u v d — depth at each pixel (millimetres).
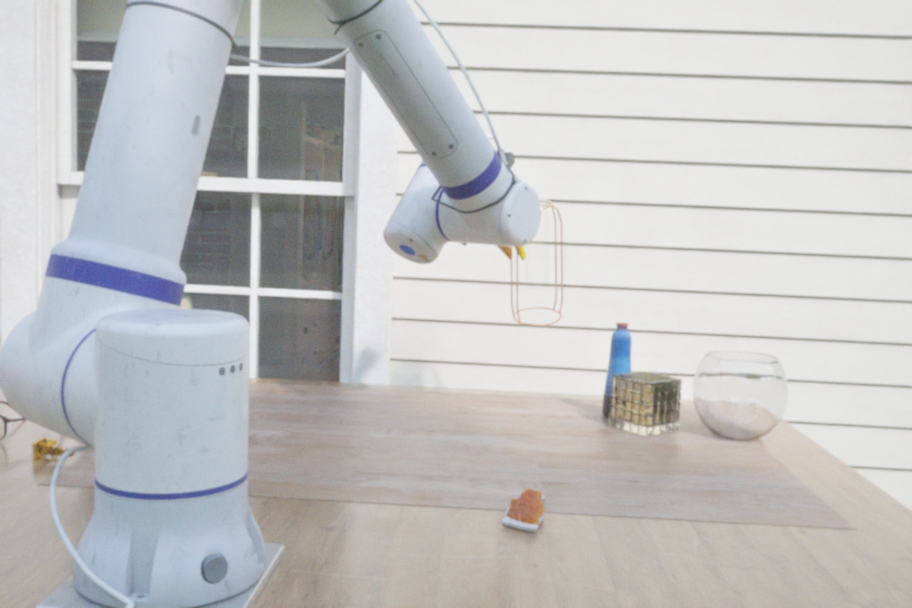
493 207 1345
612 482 1442
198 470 916
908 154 2113
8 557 1048
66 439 1563
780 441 1767
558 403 2030
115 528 914
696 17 2113
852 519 1313
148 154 1050
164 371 892
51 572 1012
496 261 2205
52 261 1043
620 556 1132
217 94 1120
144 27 1062
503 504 1311
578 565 1097
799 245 2150
